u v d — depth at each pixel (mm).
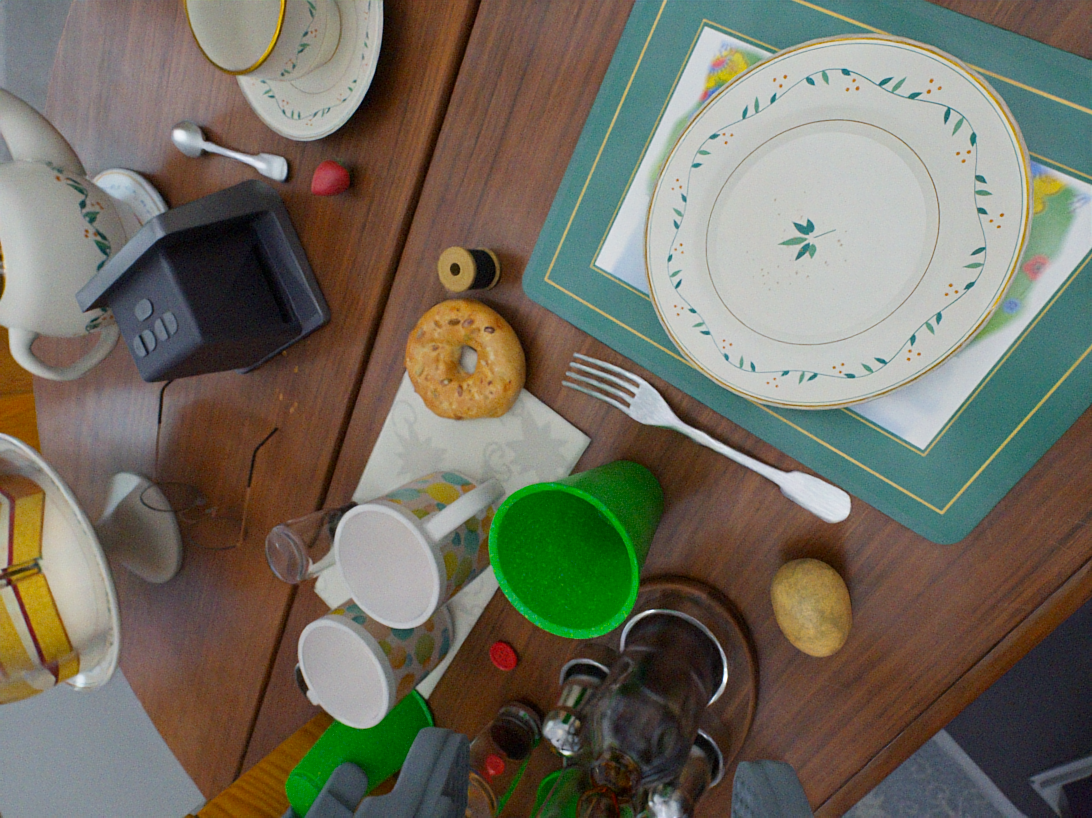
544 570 344
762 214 309
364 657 490
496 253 395
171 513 641
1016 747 779
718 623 367
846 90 275
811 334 312
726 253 321
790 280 310
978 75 249
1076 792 727
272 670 631
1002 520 303
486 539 411
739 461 348
